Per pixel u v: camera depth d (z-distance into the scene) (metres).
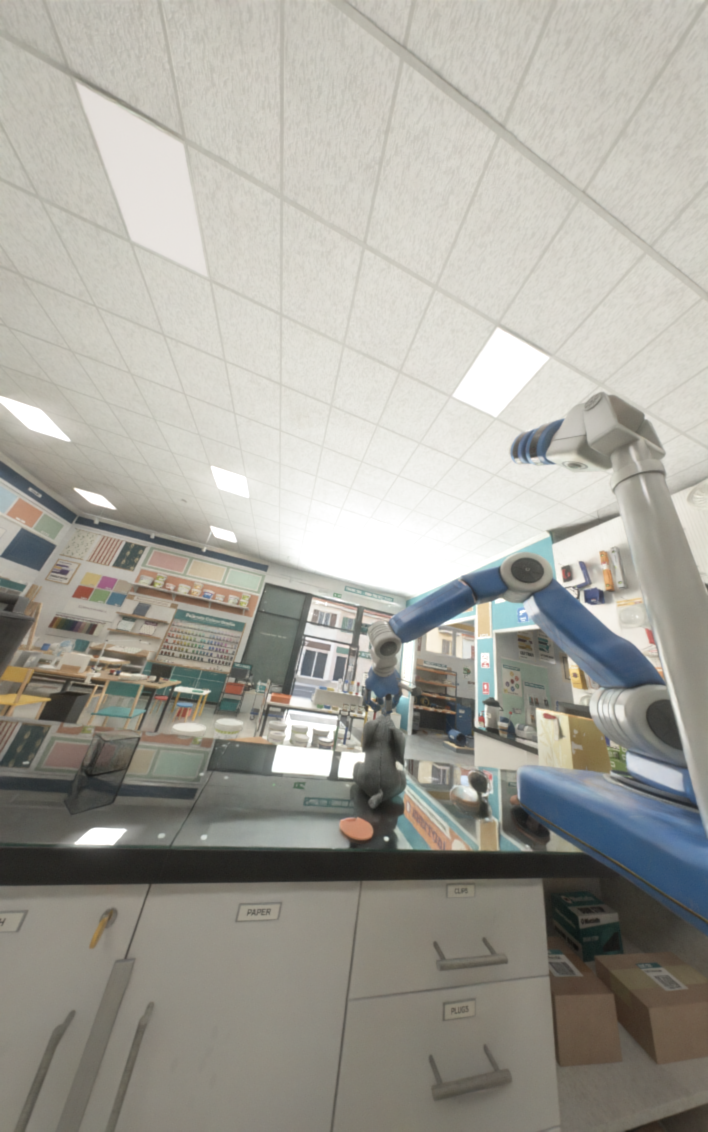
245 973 0.422
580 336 1.970
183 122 1.439
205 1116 0.369
